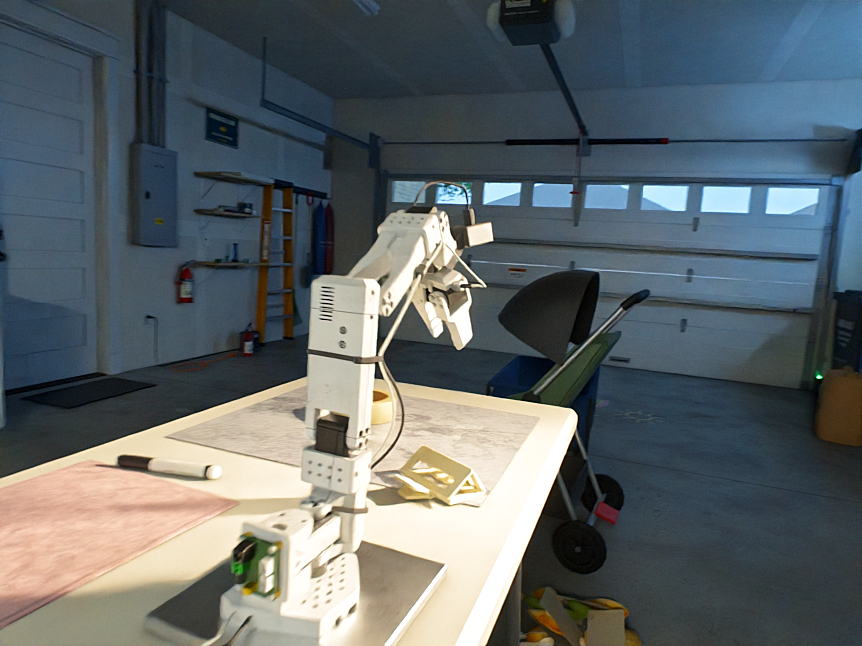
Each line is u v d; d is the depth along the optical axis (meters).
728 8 4.017
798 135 5.474
